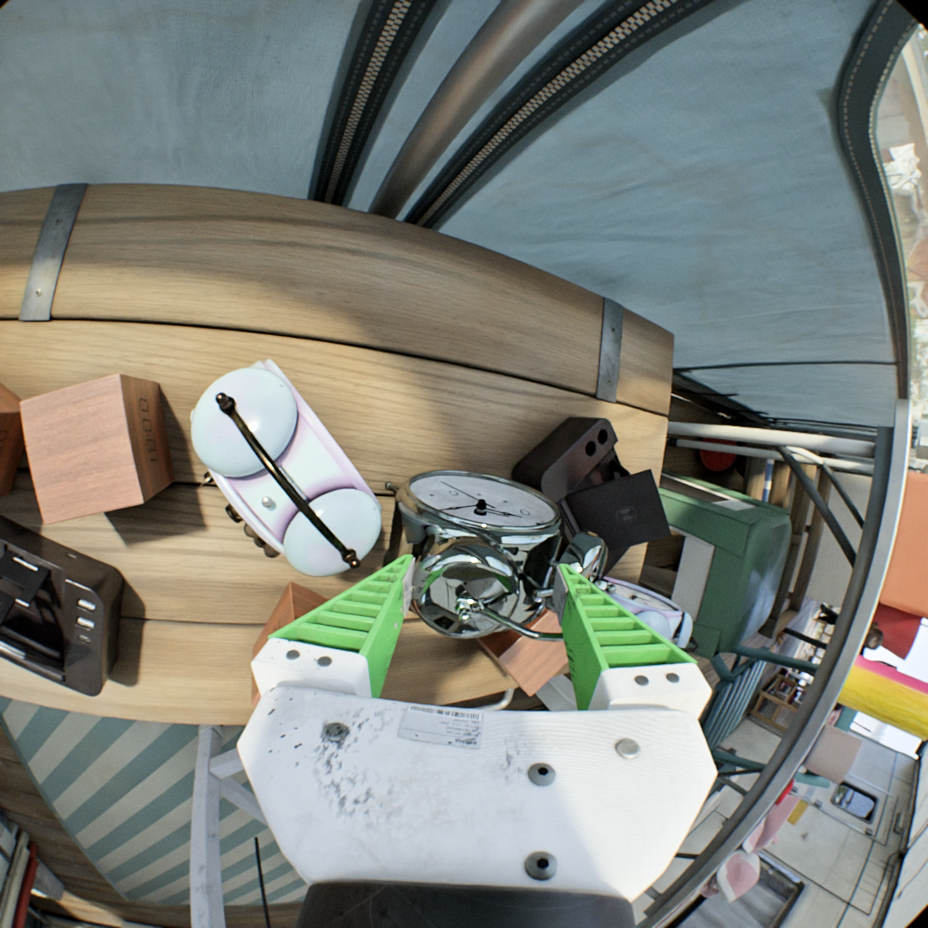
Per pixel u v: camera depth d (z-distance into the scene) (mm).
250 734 68
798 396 754
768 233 236
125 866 496
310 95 171
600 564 199
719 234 271
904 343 284
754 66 88
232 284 214
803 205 180
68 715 469
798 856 936
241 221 207
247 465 133
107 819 491
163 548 218
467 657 340
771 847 1101
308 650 102
